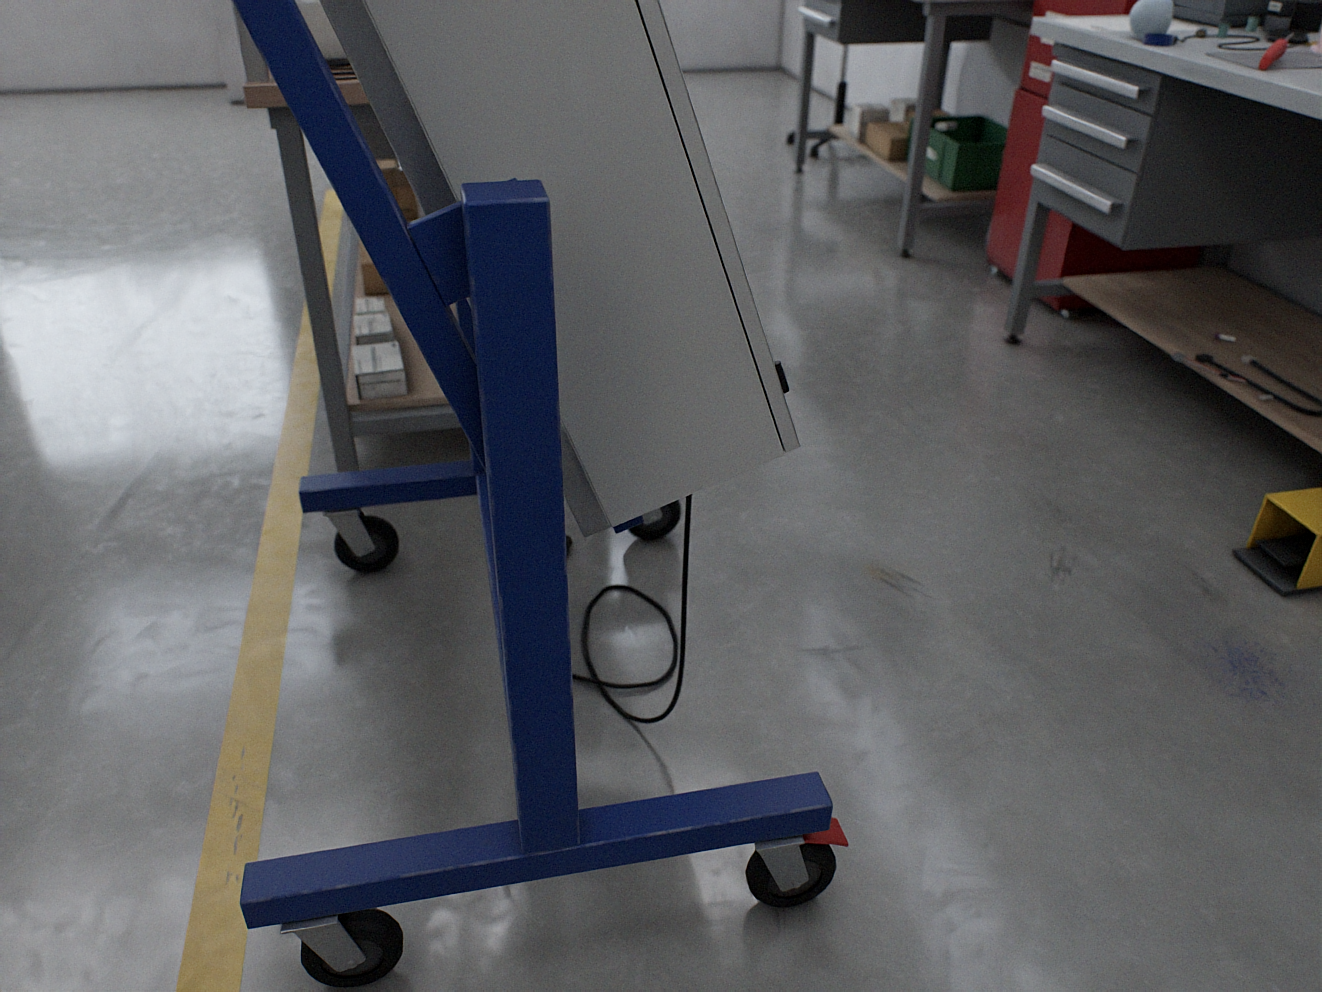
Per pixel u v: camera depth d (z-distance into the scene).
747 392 1.204
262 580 2.079
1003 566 2.139
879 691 1.818
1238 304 2.844
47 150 4.976
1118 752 1.699
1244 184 2.495
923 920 1.430
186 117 5.598
